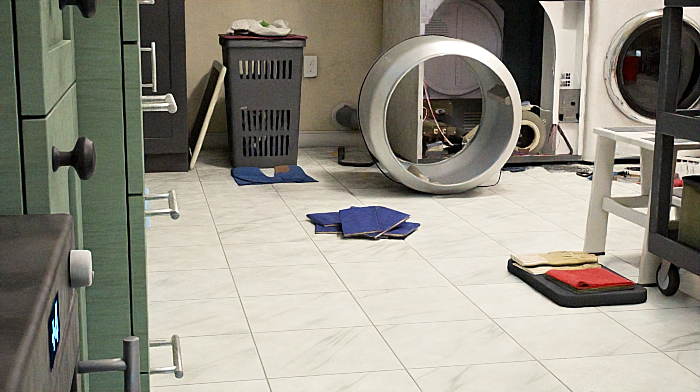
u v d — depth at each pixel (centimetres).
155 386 206.4
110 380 117.5
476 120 554.7
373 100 403.9
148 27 448.0
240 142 475.2
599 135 310.5
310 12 540.6
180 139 459.3
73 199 103.4
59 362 59.4
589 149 495.5
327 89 550.4
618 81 484.2
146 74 451.6
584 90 487.7
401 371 215.8
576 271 277.7
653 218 271.4
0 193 73.9
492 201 404.2
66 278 64.9
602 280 269.2
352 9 545.1
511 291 276.9
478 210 386.2
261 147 490.0
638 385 209.1
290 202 398.9
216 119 540.8
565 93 487.5
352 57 550.0
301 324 246.9
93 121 111.6
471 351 228.6
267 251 319.5
